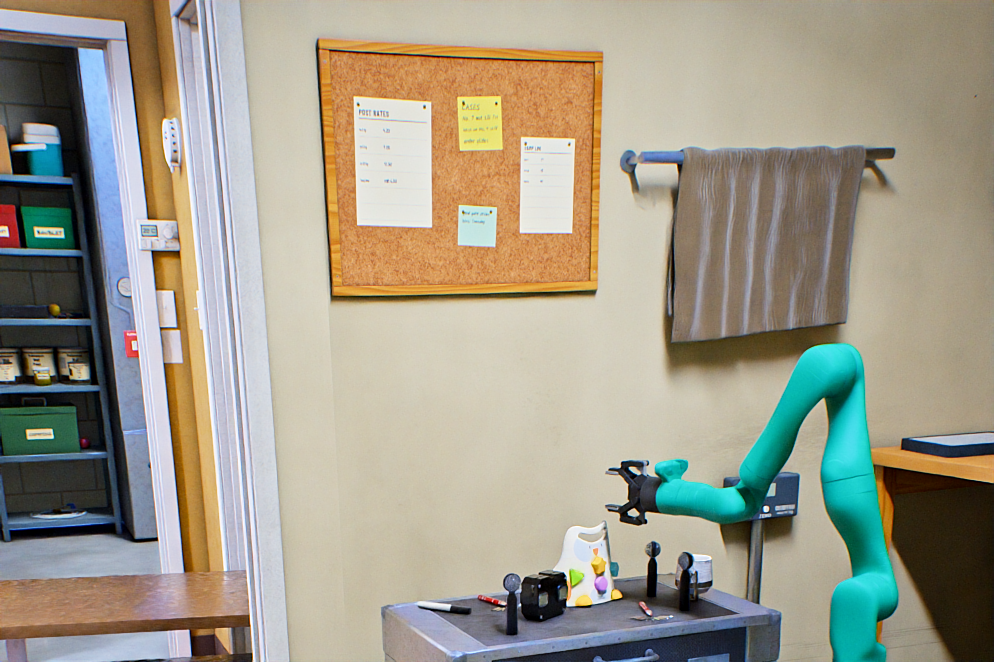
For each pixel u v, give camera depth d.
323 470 2.820
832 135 3.055
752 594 3.262
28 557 6.487
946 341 3.326
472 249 2.801
